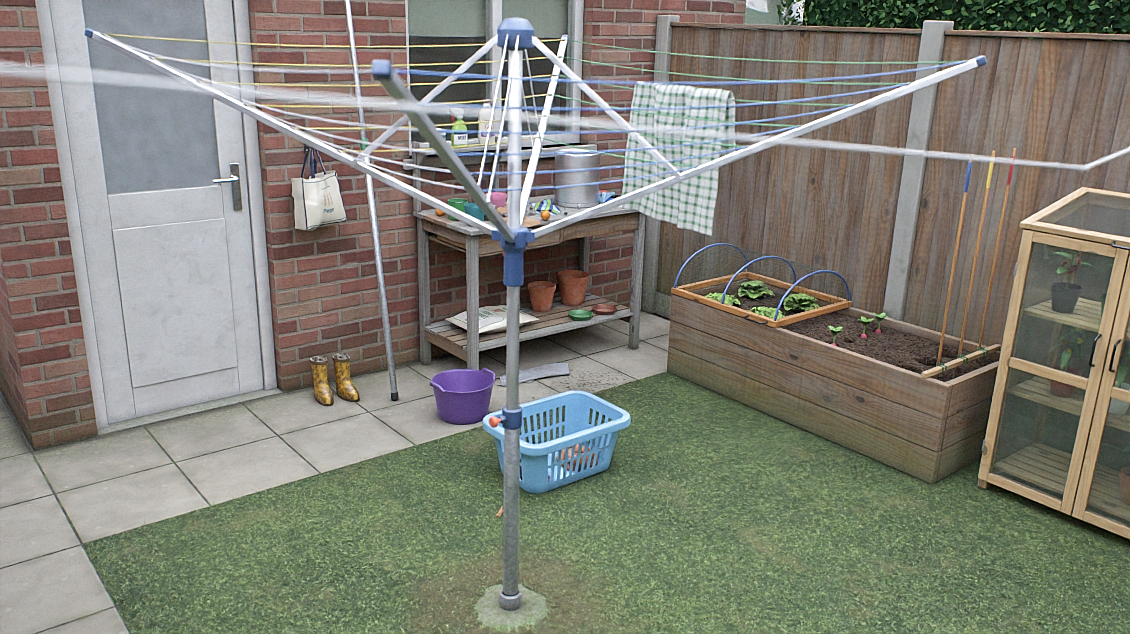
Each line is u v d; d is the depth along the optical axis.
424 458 3.983
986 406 4.011
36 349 3.855
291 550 3.280
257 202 4.355
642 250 5.192
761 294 4.924
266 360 4.589
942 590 3.155
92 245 3.971
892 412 3.962
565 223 2.590
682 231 5.722
